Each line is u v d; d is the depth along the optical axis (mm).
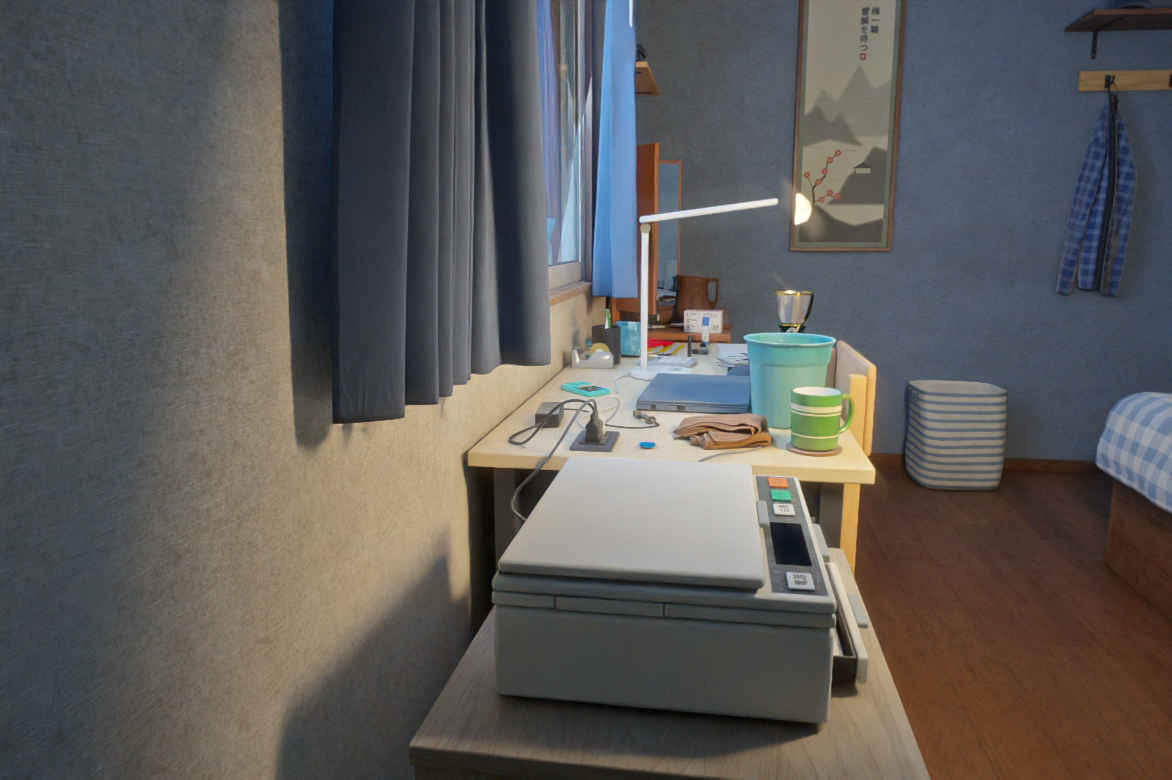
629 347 2292
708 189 3697
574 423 1508
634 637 780
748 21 3537
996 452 3355
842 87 3513
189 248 628
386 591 1033
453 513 1292
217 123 658
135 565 578
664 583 781
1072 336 3555
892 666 2021
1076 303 3528
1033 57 3378
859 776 704
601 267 2408
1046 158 3441
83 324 524
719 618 762
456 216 928
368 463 969
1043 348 3585
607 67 2342
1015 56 3389
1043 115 3413
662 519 908
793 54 3532
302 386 808
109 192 543
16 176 470
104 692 551
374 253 788
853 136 3543
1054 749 1685
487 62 1064
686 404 1591
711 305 2948
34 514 490
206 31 640
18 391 476
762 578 756
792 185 3616
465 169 963
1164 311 3474
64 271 507
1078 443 3634
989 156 3477
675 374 1885
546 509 942
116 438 557
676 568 774
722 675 772
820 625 747
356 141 767
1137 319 3498
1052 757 1659
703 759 729
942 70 3445
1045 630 2197
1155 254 3439
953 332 3636
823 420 1273
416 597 1139
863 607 1025
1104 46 3326
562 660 797
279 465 769
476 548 1424
